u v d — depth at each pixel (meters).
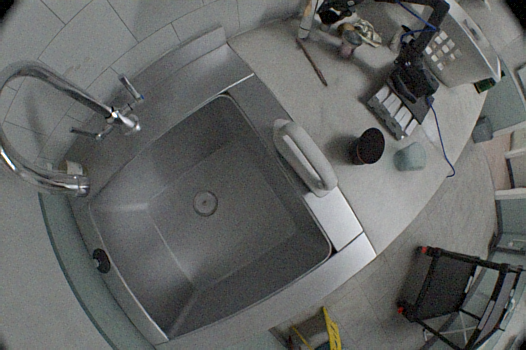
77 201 0.359
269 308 0.345
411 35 0.310
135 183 0.465
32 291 0.126
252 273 0.511
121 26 0.190
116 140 0.370
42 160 0.258
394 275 1.233
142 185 0.504
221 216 0.626
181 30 0.289
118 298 0.342
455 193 1.280
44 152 0.251
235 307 0.368
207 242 0.620
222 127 0.519
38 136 0.207
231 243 0.620
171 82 0.379
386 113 0.346
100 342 0.211
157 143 0.386
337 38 0.390
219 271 0.612
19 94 0.101
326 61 0.383
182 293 0.522
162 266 0.525
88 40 0.162
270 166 0.438
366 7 0.407
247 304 0.356
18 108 0.116
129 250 0.431
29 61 0.064
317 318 1.213
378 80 0.381
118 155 0.367
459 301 0.941
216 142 0.584
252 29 0.390
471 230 1.249
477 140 1.259
